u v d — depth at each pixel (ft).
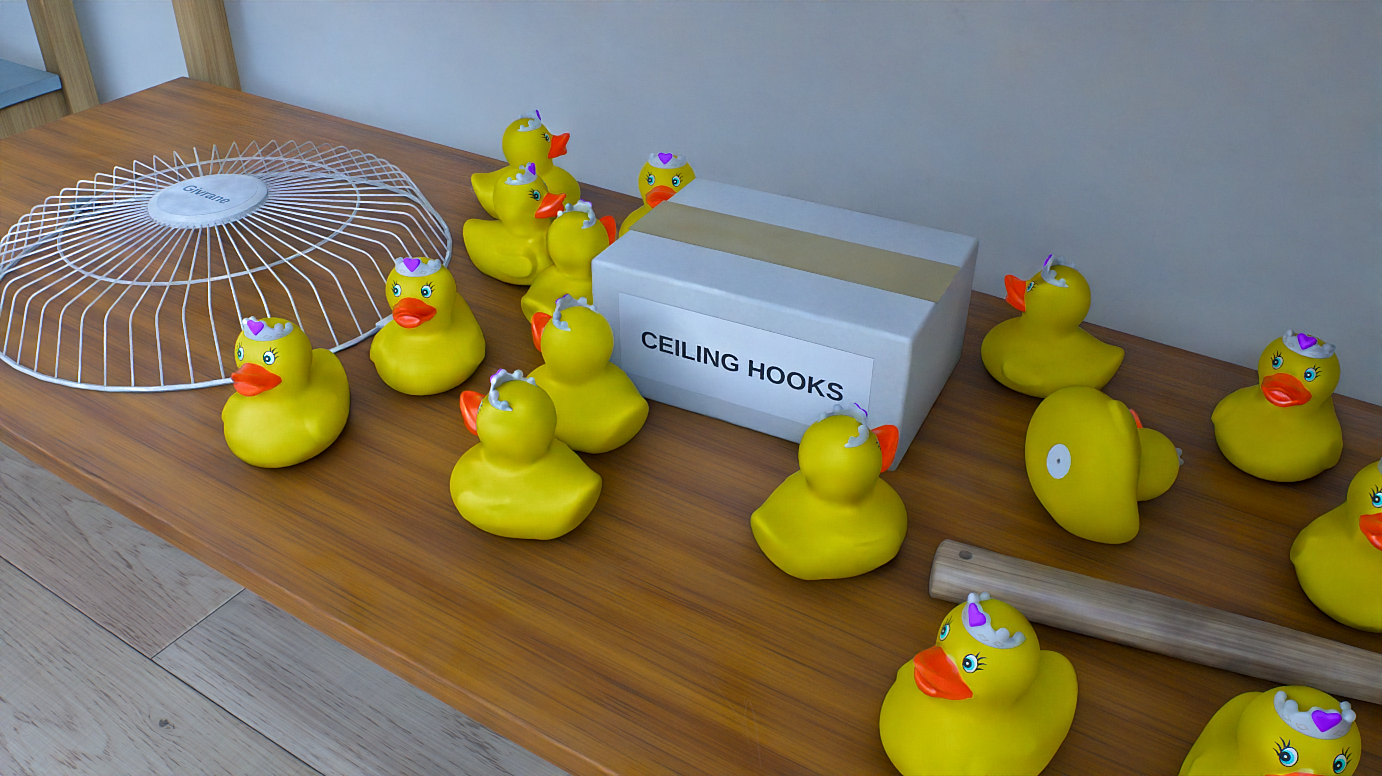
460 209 3.068
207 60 3.951
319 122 3.622
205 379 2.361
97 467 2.106
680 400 2.266
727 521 1.995
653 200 2.658
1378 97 2.271
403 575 1.873
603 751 1.579
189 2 3.837
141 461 2.123
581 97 3.422
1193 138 2.517
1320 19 2.262
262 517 1.992
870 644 1.752
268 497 2.039
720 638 1.761
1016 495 2.059
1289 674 1.632
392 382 2.268
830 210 2.384
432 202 3.106
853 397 2.063
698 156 3.292
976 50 2.694
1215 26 2.380
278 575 1.869
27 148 3.452
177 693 2.646
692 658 1.726
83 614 2.860
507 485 1.891
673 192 2.673
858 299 2.065
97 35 4.673
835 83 2.941
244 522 1.980
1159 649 1.695
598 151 3.488
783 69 3.004
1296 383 1.992
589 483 1.891
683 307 2.142
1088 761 1.565
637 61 3.247
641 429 2.224
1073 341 2.267
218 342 2.486
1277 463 2.027
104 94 4.857
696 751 1.580
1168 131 2.540
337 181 3.226
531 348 2.472
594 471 2.111
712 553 1.925
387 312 2.600
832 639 1.760
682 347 2.192
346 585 1.851
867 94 2.906
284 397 2.067
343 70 3.941
